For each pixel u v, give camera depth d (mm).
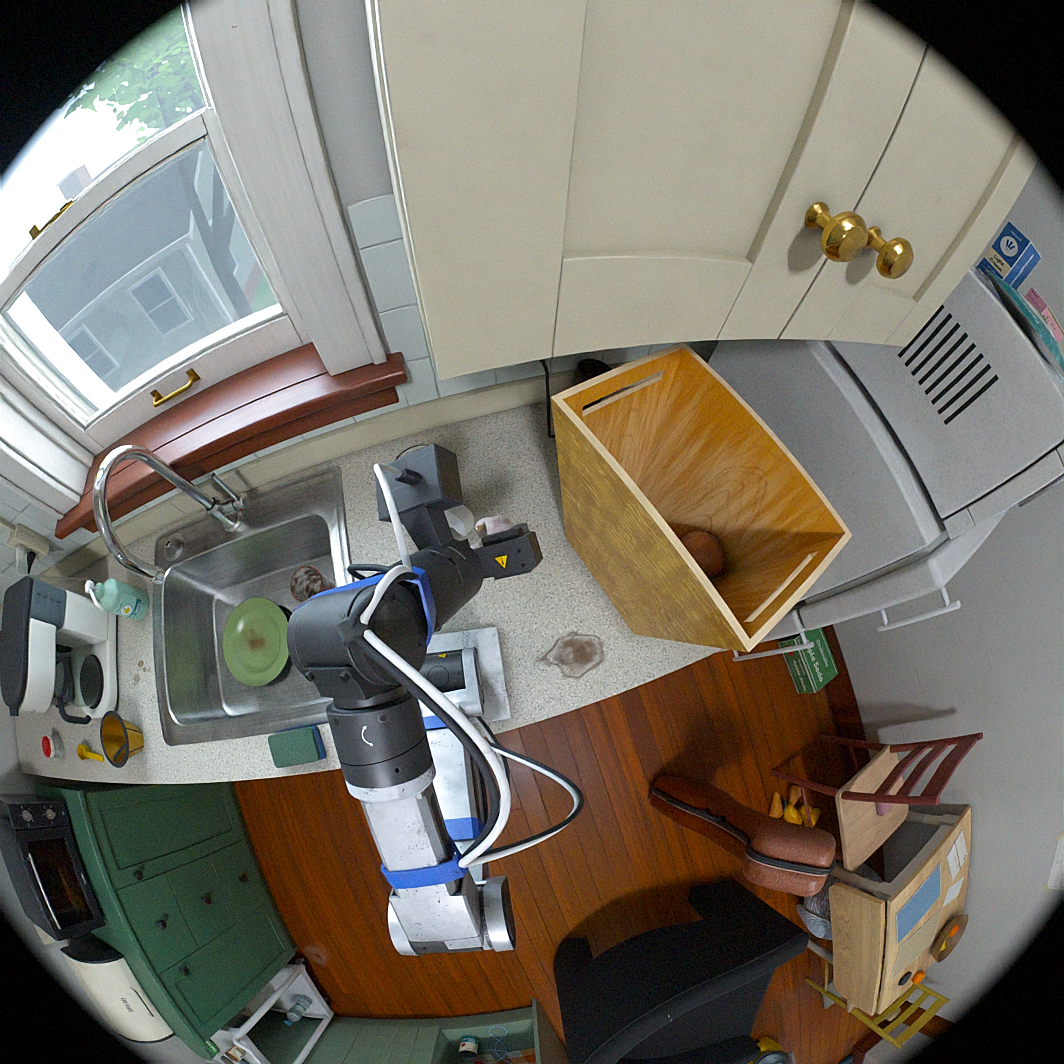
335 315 437
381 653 174
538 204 116
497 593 638
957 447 281
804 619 621
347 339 483
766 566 439
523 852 1197
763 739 1355
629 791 1292
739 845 727
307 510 679
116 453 335
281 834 1145
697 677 1456
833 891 724
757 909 830
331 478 704
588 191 119
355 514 680
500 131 83
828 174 97
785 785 1272
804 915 913
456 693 417
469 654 446
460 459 726
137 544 641
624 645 612
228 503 608
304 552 785
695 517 556
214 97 105
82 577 598
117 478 470
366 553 655
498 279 147
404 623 209
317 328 444
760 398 593
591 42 53
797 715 1386
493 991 919
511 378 700
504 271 144
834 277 170
